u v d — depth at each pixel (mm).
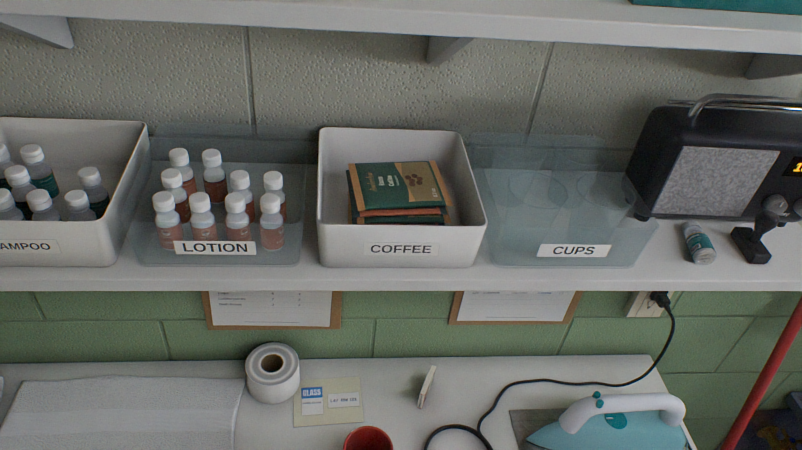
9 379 1086
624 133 875
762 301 1176
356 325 1125
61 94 762
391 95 802
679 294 1140
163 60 743
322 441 1046
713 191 775
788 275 766
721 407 1449
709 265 768
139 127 779
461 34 458
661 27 468
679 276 746
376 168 758
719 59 805
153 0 422
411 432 1074
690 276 748
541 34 463
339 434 1059
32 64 733
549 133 864
